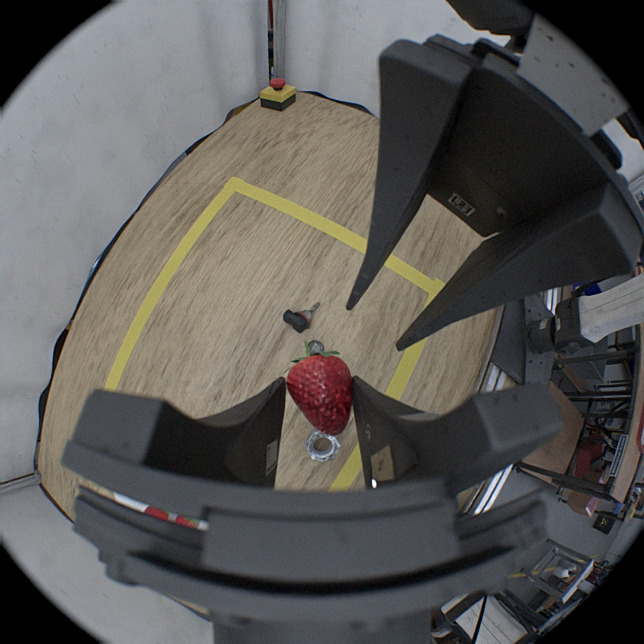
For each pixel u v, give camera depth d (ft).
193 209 1.379
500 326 1.257
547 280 0.180
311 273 1.361
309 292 1.342
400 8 0.587
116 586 0.650
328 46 1.140
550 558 3.362
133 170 1.135
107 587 0.576
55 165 0.568
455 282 0.355
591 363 2.456
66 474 0.969
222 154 1.474
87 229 1.047
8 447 0.620
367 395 0.340
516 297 0.226
